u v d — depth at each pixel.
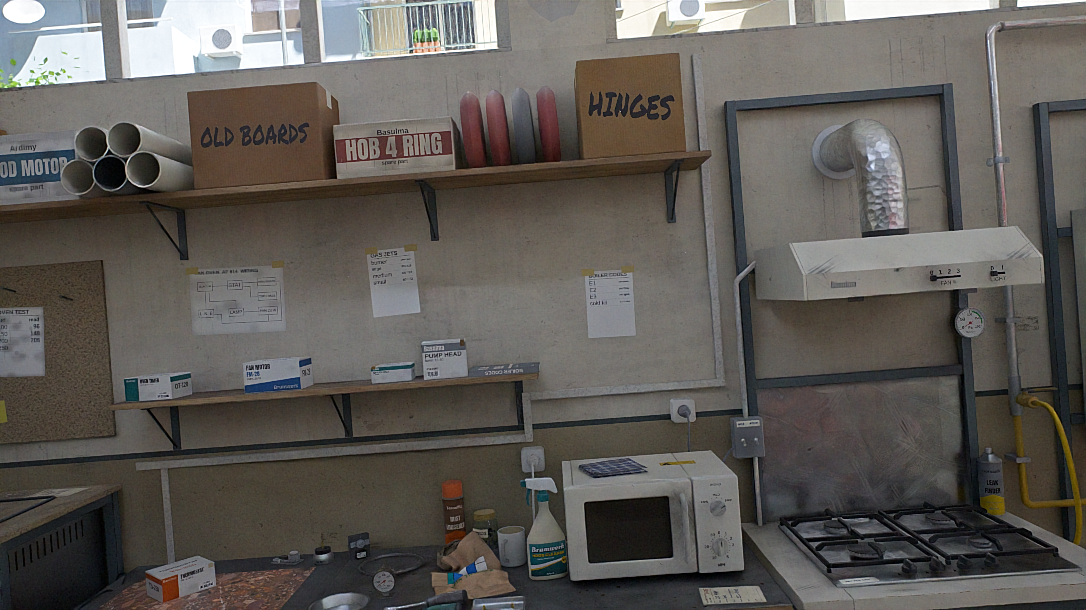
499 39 2.667
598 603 1.974
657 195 2.545
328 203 2.559
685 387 2.531
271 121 2.307
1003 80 2.528
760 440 2.457
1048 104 2.487
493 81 2.549
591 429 2.554
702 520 2.075
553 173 2.387
